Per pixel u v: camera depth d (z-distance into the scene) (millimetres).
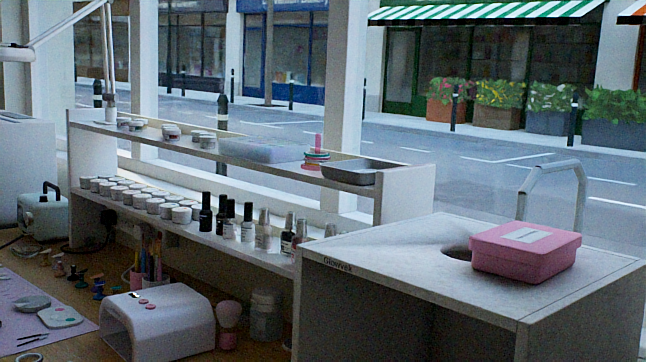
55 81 2400
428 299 635
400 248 771
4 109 2298
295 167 1098
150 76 1793
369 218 1269
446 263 722
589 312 656
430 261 726
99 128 1519
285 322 1284
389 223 889
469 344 950
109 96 1596
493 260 686
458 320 960
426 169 995
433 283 653
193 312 1123
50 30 1379
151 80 1797
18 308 1272
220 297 1400
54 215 1709
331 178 996
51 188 1914
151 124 1581
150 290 1180
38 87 2307
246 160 1147
